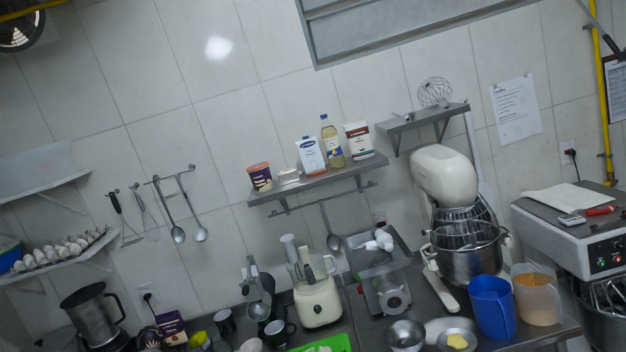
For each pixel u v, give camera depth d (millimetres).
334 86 1723
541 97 1786
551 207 1660
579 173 1886
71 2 1586
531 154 1850
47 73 1646
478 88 1760
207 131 1741
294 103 1732
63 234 1819
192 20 1627
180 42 1645
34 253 1632
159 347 1815
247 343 1648
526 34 1714
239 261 1901
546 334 1273
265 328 1624
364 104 1750
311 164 1649
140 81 1674
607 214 1483
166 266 1886
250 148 1770
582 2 1695
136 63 1655
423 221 1804
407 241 1924
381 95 1744
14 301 1887
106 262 1864
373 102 1750
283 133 1761
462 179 1347
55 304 1902
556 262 1576
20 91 1657
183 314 1953
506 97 1776
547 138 1835
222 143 1757
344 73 1712
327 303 1638
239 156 1776
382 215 1875
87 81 1662
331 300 1645
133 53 1645
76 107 1685
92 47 1631
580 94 1793
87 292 1704
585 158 1869
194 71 1676
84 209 1792
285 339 1600
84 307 1647
